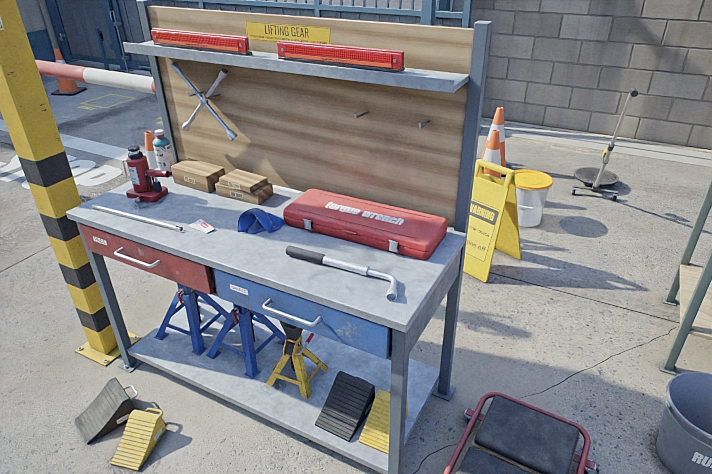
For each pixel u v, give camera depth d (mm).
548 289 2766
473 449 1821
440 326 2527
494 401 1989
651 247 3102
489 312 2611
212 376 2130
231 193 1960
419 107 1615
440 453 1925
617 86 4480
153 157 3553
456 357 2346
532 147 4487
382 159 1770
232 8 5685
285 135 1923
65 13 7197
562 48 4547
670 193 3703
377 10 4902
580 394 2153
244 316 2115
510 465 1766
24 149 1876
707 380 1875
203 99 1964
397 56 1480
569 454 1788
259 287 1573
